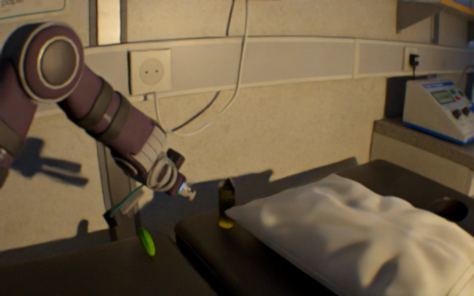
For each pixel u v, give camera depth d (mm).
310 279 580
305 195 676
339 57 972
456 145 981
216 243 682
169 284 581
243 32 850
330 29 994
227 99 880
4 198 646
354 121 1158
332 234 557
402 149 1126
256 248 667
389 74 1122
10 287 512
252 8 843
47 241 725
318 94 1036
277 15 886
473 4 1201
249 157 965
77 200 744
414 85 1080
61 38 229
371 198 655
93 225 780
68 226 746
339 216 595
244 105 911
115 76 670
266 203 680
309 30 954
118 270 606
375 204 638
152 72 698
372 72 1067
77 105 271
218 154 910
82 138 716
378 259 487
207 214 783
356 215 590
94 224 781
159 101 788
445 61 1331
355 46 993
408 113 1120
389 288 442
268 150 993
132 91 688
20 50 211
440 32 1348
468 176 919
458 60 1407
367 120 1196
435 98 1033
